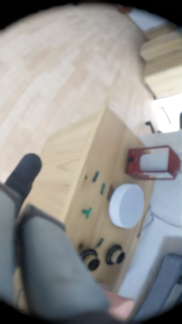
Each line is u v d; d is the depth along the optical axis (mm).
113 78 1318
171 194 594
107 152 441
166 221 552
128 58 1587
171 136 721
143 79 1741
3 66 631
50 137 742
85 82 1073
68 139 550
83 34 1071
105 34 1313
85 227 376
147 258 522
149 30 2044
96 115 476
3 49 601
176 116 1999
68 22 940
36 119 813
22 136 757
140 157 472
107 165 439
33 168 98
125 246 495
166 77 1451
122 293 488
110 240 440
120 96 1368
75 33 1003
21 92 738
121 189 444
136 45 1869
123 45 1559
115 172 461
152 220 593
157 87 1670
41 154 724
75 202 360
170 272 350
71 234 346
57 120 909
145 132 1649
